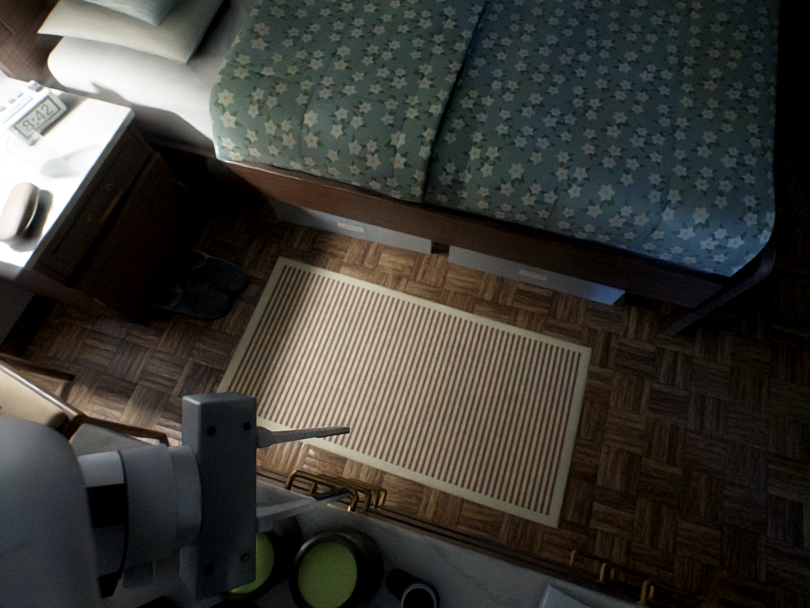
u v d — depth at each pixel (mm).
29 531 147
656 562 1307
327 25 1237
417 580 527
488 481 1382
